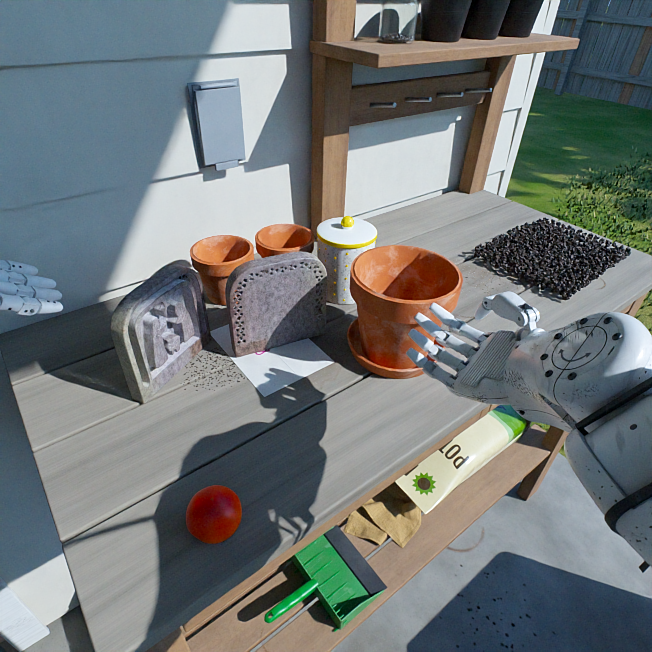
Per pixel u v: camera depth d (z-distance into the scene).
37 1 0.569
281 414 0.617
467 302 0.845
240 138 0.809
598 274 0.914
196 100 0.731
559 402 0.304
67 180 0.688
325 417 0.616
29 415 0.601
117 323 0.548
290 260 0.640
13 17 0.562
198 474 0.540
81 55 0.621
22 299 0.383
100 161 0.703
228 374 0.674
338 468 0.554
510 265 0.935
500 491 1.248
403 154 1.110
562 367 0.309
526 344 0.368
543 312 0.828
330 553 1.094
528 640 1.203
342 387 0.663
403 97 0.962
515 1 0.904
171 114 0.735
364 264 0.682
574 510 1.503
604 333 0.301
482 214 1.160
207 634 0.957
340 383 0.668
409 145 1.108
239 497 0.519
